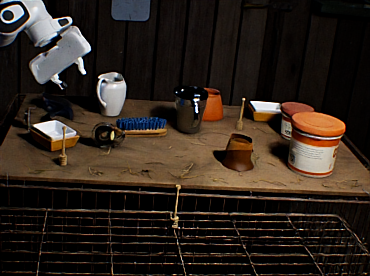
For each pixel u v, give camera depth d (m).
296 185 1.621
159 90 3.498
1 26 1.606
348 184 1.660
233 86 3.546
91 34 3.330
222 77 3.516
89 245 2.687
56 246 2.651
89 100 2.133
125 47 3.392
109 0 3.270
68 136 1.688
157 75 3.463
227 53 3.463
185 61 3.451
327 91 3.691
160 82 3.481
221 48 3.447
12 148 1.670
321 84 3.666
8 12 1.612
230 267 2.630
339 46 3.586
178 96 1.884
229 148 1.679
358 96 3.725
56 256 2.577
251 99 3.587
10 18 1.612
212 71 3.493
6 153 1.634
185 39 3.414
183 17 3.351
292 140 1.697
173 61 3.441
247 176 1.646
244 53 3.472
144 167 1.637
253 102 2.136
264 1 3.368
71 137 1.693
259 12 3.389
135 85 3.472
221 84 3.531
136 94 3.493
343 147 1.933
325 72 3.638
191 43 3.414
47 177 1.521
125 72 3.436
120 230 2.838
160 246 2.474
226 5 3.354
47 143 1.668
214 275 1.247
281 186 1.606
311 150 1.651
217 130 1.968
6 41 1.676
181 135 1.893
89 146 1.738
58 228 2.797
